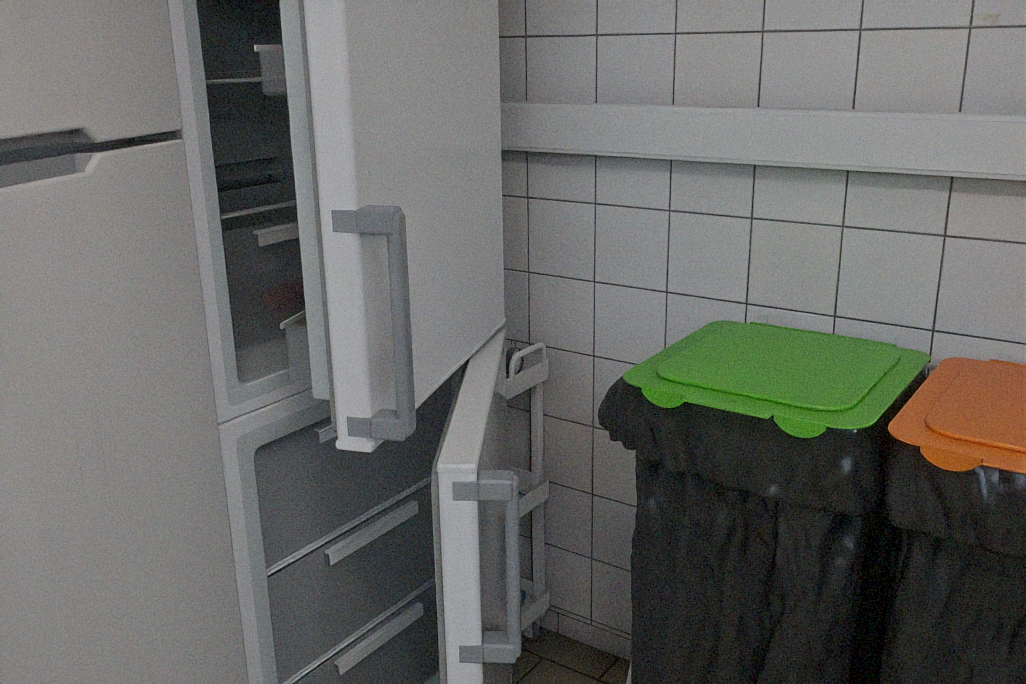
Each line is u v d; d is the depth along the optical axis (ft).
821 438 3.981
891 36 4.769
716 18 5.256
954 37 4.609
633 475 6.373
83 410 3.387
